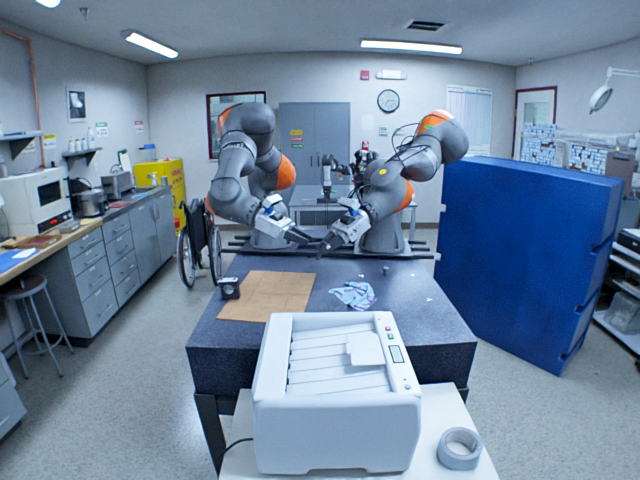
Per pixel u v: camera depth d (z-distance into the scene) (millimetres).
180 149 4771
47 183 2084
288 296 1332
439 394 987
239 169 1150
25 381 1864
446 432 793
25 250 1761
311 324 951
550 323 2000
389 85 4534
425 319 1167
